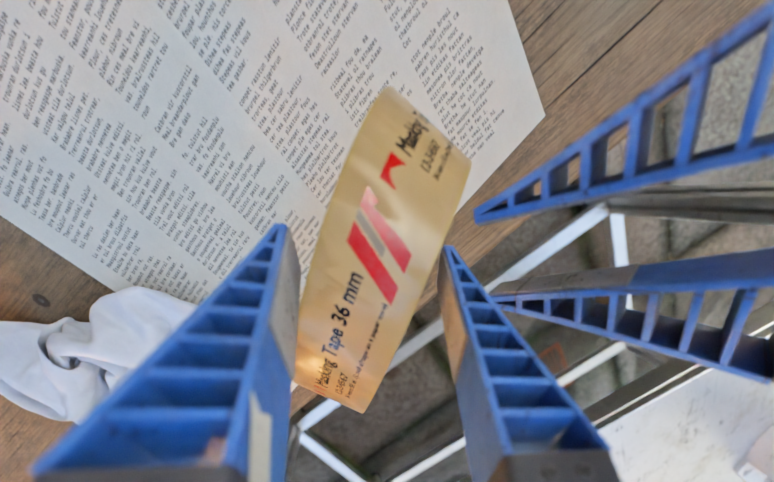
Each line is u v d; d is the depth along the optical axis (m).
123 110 0.164
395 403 1.242
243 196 0.195
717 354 0.102
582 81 0.194
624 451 0.432
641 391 0.399
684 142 0.074
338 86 0.174
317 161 0.192
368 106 0.181
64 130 0.165
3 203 0.176
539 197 0.101
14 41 0.145
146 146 0.174
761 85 0.063
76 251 0.195
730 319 0.100
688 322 0.096
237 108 0.172
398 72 0.176
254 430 0.067
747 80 0.825
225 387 0.071
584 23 0.179
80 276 0.204
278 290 0.089
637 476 0.480
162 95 0.164
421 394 1.240
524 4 0.170
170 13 0.149
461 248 0.239
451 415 1.338
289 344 0.096
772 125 0.902
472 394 0.093
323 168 0.194
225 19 0.153
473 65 0.180
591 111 0.204
